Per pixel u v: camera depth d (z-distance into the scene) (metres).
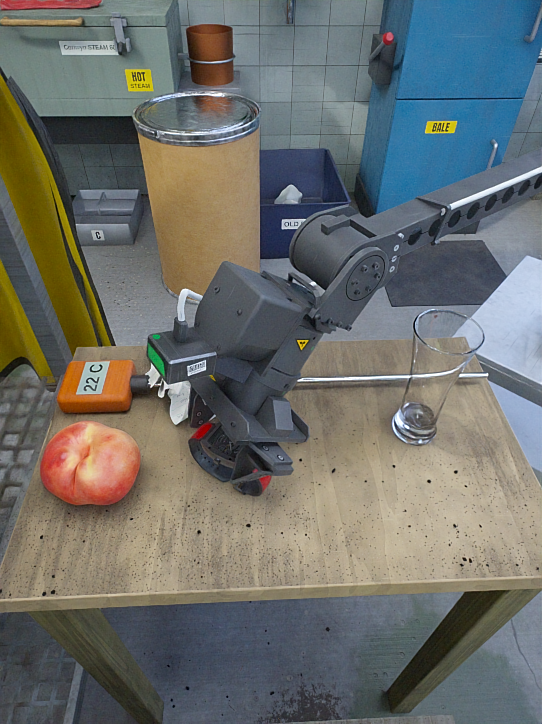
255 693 1.005
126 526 0.493
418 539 0.486
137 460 0.490
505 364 0.925
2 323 0.886
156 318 1.858
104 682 0.703
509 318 1.023
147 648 1.062
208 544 0.480
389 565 0.467
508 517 0.504
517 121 2.408
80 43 1.656
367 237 0.405
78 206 2.357
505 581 0.464
